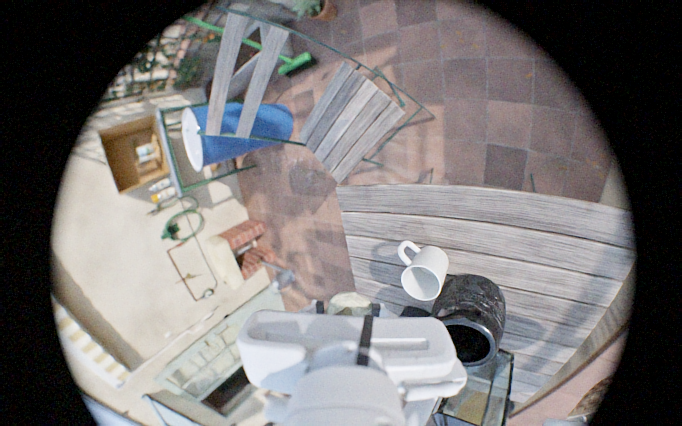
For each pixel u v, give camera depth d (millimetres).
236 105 869
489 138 645
